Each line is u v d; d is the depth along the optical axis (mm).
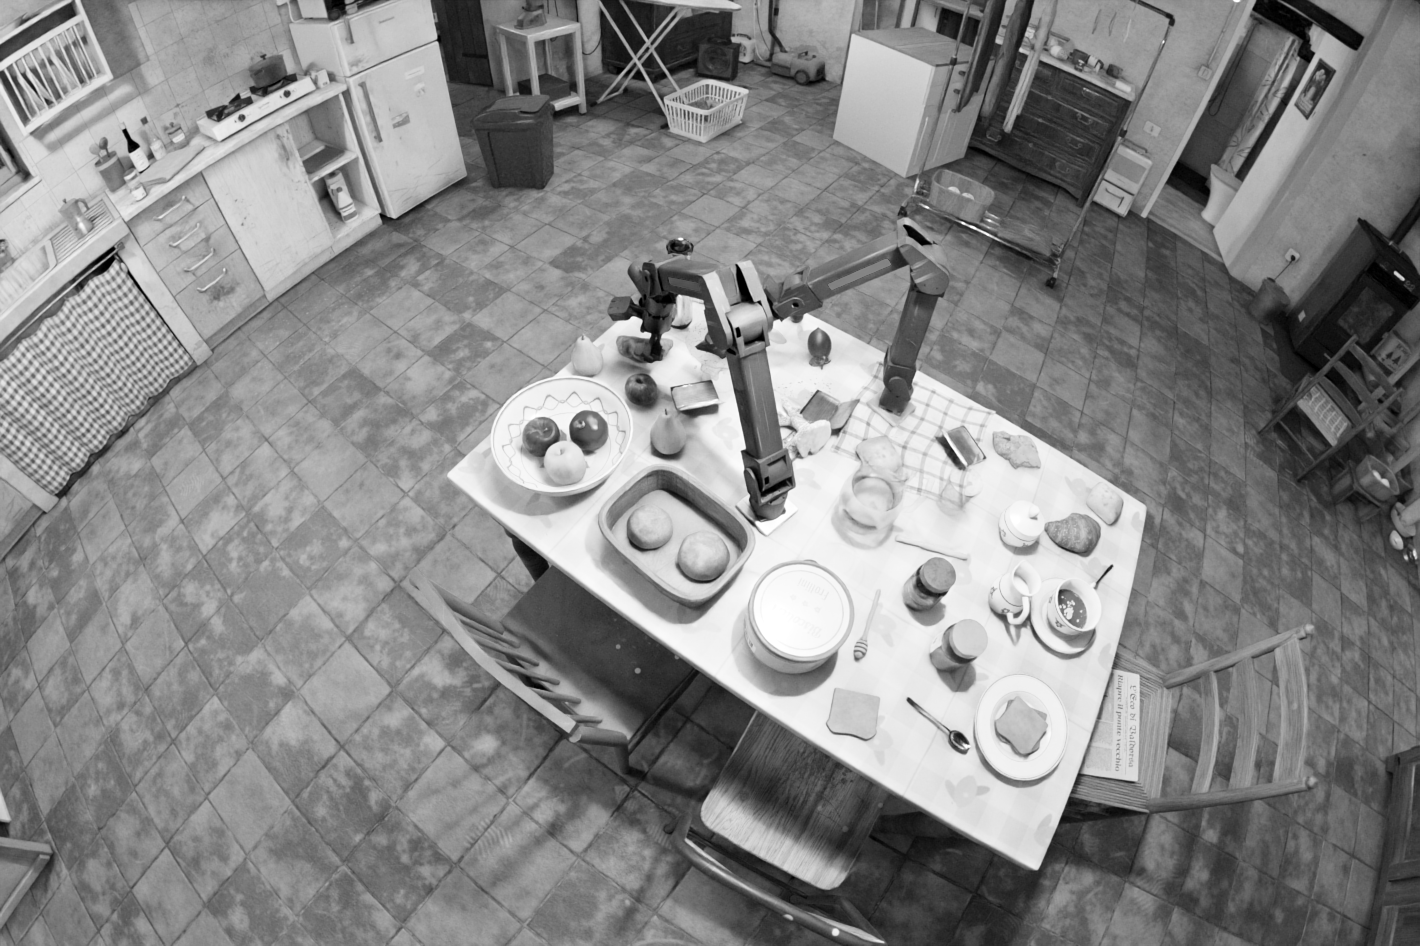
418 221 2917
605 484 1109
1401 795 1107
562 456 1040
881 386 1276
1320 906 1037
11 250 1470
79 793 1176
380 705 1535
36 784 1140
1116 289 2876
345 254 2756
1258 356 2678
